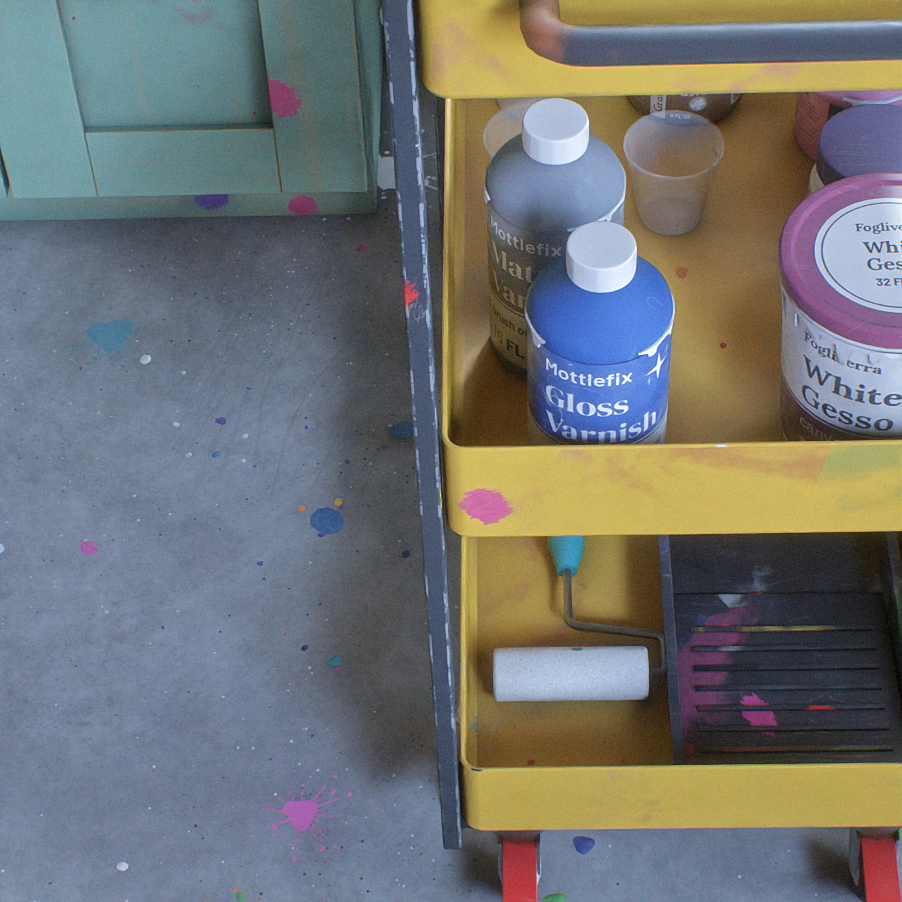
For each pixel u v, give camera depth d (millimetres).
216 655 1603
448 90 922
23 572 1658
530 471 1112
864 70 911
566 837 1497
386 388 1764
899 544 1508
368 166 1810
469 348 1240
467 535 1154
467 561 1493
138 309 1830
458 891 1474
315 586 1640
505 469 1111
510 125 1358
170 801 1526
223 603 1633
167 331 1813
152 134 1760
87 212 1894
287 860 1493
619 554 1519
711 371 1223
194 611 1629
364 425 1740
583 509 1135
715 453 1100
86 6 1673
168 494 1702
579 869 1481
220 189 1805
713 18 891
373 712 1567
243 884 1483
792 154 1333
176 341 1805
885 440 1094
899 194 1122
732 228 1294
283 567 1653
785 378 1151
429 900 1470
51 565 1662
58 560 1664
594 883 1474
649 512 1137
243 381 1774
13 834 1514
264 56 1699
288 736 1557
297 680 1587
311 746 1551
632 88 920
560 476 1115
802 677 1432
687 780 1336
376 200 1899
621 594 1497
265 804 1522
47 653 1610
